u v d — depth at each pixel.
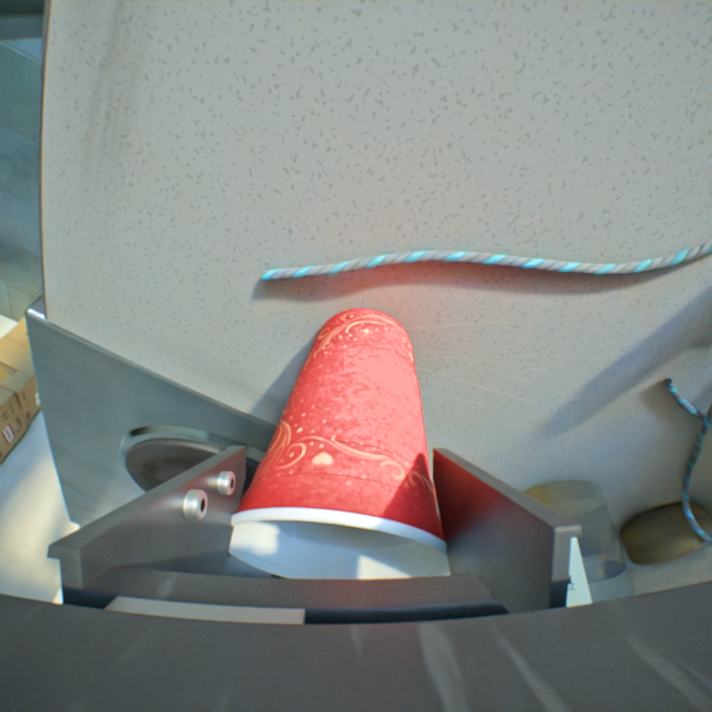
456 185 0.135
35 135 0.930
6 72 0.804
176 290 0.183
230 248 0.163
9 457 1.316
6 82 0.822
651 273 0.149
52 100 0.120
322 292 0.176
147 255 0.169
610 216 0.134
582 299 0.163
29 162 0.989
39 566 1.169
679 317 0.162
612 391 0.203
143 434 0.281
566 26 0.094
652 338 0.173
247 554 0.129
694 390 0.195
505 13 0.095
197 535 0.074
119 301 0.191
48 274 0.182
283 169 0.137
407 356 0.164
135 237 0.163
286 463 0.110
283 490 0.099
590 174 0.125
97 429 0.297
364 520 0.089
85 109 0.123
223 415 0.257
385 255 0.155
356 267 0.157
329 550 0.149
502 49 0.102
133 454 0.297
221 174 0.140
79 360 0.232
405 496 0.103
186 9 0.100
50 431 0.315
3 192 1.064
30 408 1.373
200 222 0.155
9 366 1.248
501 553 0.064
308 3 0.098
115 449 0.319
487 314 0.175
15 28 0.158
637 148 0.115
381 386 0.135
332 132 0.126
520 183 0.131
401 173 0.134
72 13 0.100
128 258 0.171
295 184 0.141
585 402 0.211
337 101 0.118
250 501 0.103
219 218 0.153
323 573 0.144
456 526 0.091
